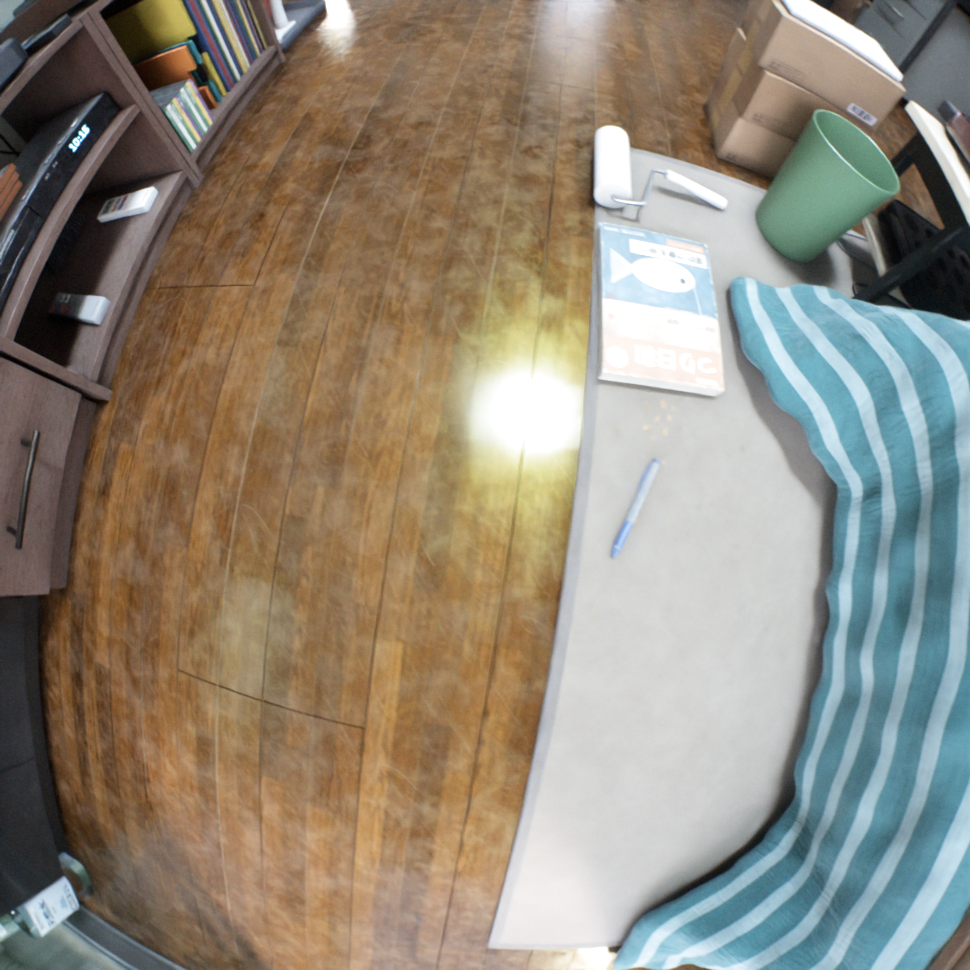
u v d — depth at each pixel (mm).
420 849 477
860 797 302
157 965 359
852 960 149
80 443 555
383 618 536
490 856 476
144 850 448
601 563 543
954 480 299
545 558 549
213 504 557
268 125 687
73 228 566
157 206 585
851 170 386
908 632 330
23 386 396
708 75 739
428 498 561
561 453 572
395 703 517
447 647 530
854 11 746
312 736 506
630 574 541
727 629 527
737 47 494
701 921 357
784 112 503
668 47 758
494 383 587
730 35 803
